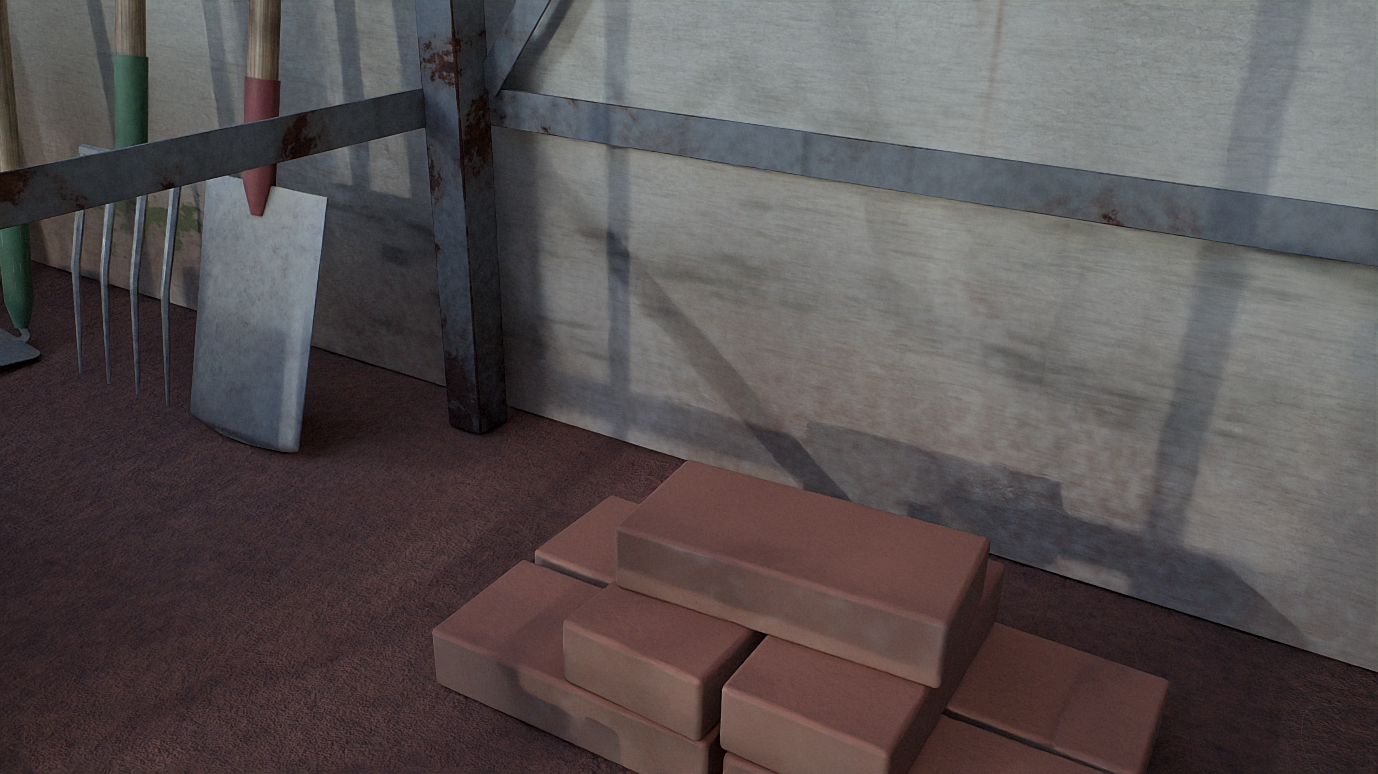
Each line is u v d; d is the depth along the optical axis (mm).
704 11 1046
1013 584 1055
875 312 1066
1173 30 851
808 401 1141
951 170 943
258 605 1002
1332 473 906
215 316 1270
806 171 1013
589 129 1120
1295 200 819
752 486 874
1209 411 938
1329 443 899
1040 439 1025
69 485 1185
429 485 1200
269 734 855
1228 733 878
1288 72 822
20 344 1482
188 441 1279
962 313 1020
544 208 1230
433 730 862
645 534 810
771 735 735
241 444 1275
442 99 1144
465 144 1159
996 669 850
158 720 867
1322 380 885
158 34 1459
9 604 997
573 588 934
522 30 1114
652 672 769
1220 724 887
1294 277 869
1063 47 895
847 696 737
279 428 1235
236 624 977
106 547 1081
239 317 1251
